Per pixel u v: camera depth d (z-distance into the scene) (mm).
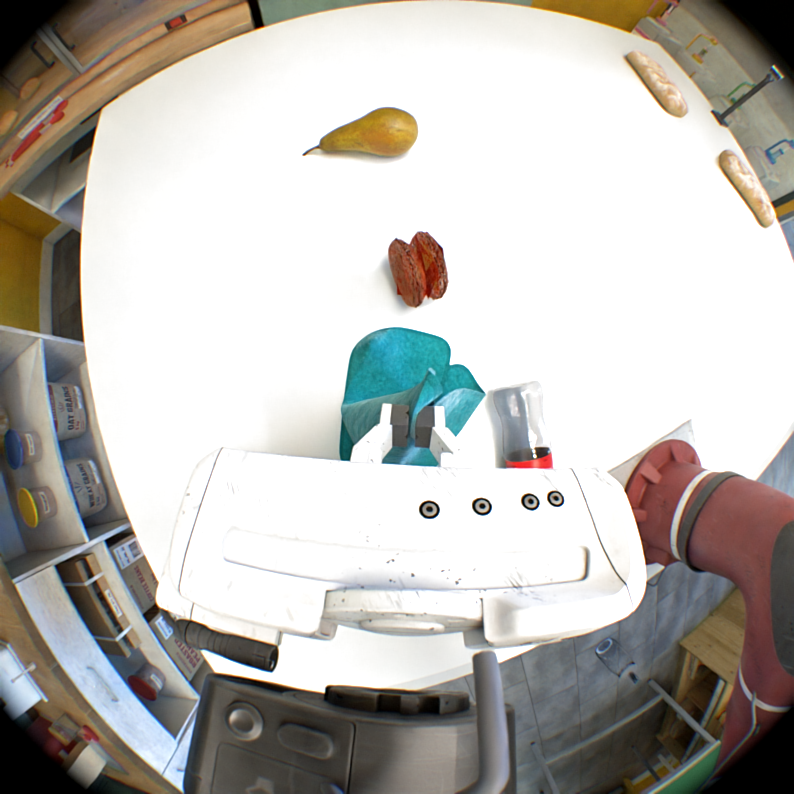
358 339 389
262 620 88
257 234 387
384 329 386
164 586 99
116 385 370
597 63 435
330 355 387
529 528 114
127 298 375
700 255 424
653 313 412
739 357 424
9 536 599
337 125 397
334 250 391
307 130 394
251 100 392
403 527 116
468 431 392
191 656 929
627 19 710
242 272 384
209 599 89
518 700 1220
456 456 151
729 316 425
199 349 379
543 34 431
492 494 126
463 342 395
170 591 98
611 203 415
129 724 400
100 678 417
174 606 94
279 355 384
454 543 111
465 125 406
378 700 68
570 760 1218
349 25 407
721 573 213
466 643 108
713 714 708
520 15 431
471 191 402
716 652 975
